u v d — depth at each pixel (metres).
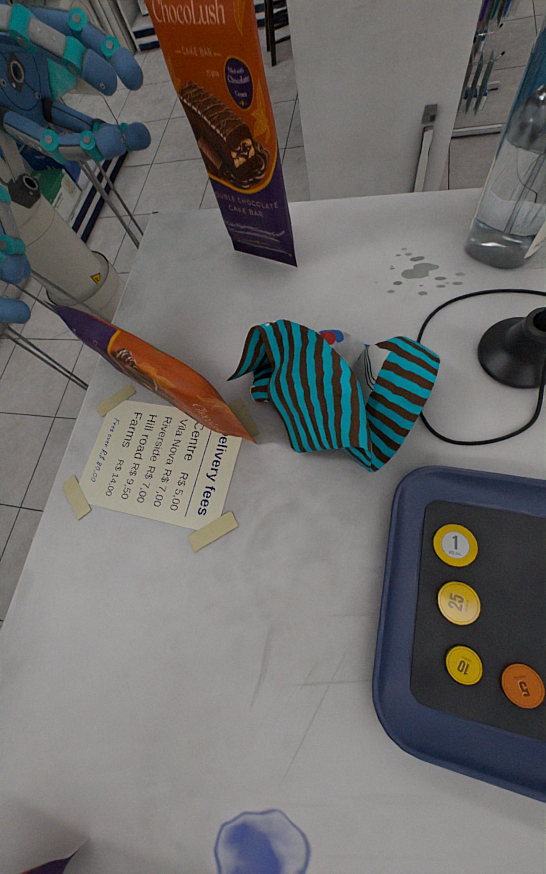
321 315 0.311
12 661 0.262
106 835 0.215
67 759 0.233
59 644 0.260
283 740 0.213
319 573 0.240
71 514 0.294
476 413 0.255
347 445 0.198
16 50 0.249
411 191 1.196
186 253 0.372
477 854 0.180
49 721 0.243
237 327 0.325
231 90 0.209
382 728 0.205
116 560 0.273
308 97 0.990
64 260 0.614
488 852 0.180
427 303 0.294
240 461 0.280
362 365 0.239
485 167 1.506
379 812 0.193
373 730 0.206
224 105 0.220
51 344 1.671
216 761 0.216
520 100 0.224
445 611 0.212
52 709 0.245
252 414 0.292
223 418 0.245
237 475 0.276
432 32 0.833
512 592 0.211
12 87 0.255
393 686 0.205
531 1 1.812
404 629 0.215
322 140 1.088
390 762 0.200
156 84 2.279
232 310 0.333
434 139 1.040
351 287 0.315
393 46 0.866
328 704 0.214
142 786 0.219
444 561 0.221
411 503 0.236
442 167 1.110
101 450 0.309
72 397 1.535
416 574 0.225
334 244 0.335
